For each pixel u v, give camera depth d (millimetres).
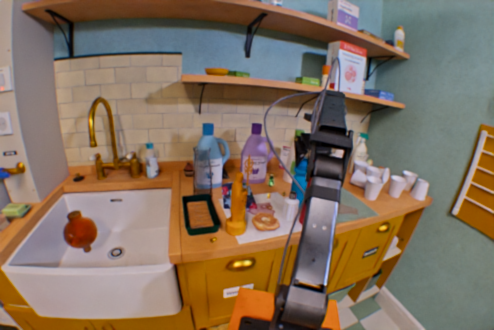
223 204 761
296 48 1007
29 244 493
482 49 550
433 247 877
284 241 615
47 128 688
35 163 608
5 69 418
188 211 710
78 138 844
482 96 602
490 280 545
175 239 569
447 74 754
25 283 384
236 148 1117
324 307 257
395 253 1050
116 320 561
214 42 887
